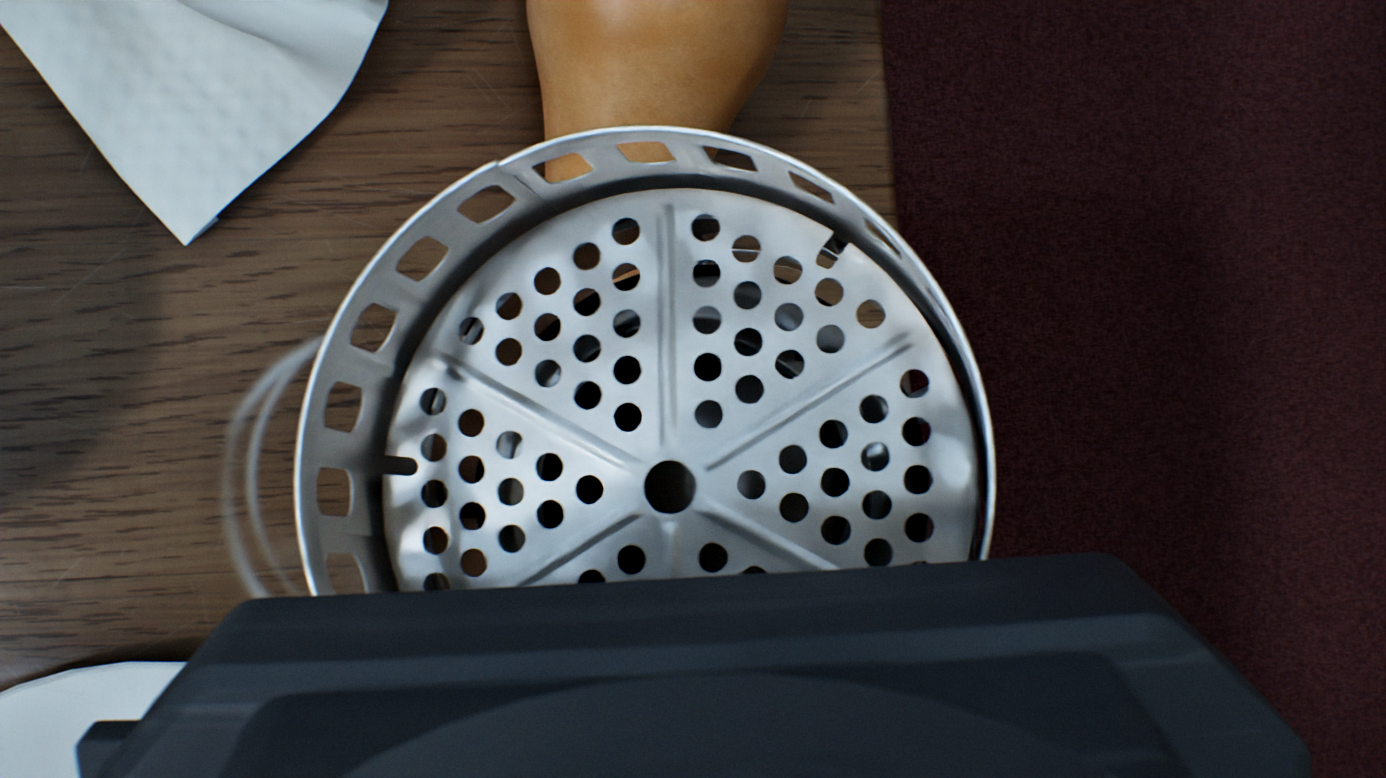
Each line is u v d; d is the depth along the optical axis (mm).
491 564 268
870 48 544
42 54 465
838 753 101
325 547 249
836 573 192
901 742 104
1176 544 891
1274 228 927
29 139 470
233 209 485
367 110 498
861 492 262
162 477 472
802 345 265
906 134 871
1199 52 925
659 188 280
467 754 106
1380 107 957
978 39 888
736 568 263
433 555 270
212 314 481
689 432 265
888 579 189
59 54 467
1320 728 906
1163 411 896
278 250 487
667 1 458
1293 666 905
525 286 272
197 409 477
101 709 448
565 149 245
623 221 293
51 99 473
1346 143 947
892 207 542
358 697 168
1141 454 890
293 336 486
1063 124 896
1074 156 896
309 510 244
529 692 168
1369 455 931
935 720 110
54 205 471
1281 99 937
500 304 294
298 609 187
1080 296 889
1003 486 867
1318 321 930
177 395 476
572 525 266
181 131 475
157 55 480
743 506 263
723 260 268
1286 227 930
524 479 268
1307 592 911
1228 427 907
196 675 170
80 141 474
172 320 477
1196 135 919
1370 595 923
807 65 538
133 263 476
